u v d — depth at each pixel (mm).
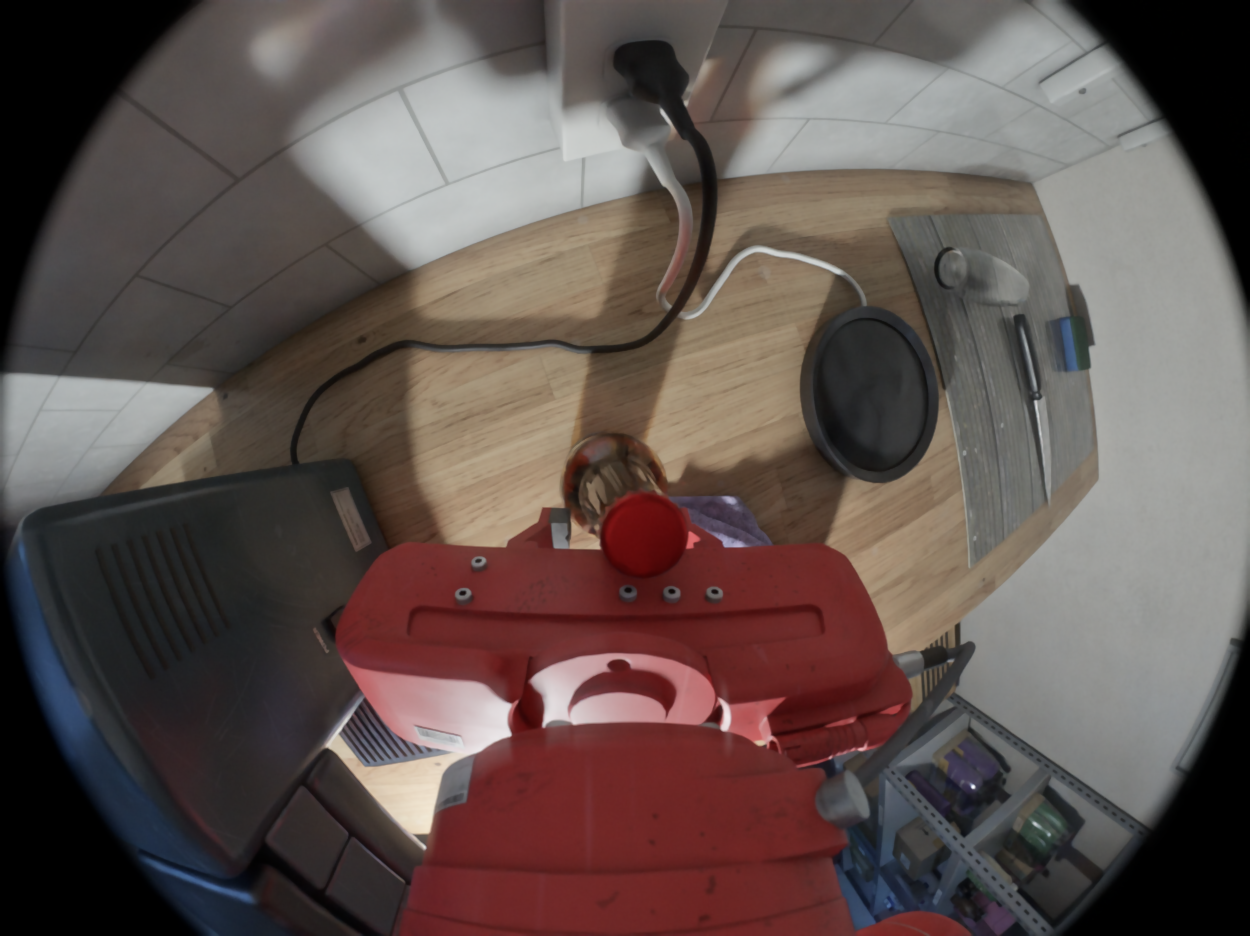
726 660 112
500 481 343
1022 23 80
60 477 158
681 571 150
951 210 381
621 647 101
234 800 77
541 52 136
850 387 360
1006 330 403
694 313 339
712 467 365
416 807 359
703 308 343
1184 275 184
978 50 127
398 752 305
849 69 179
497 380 335
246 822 75
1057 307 422
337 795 133
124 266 93
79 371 111
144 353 164
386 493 330
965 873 558
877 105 226
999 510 423
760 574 148
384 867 125
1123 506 424
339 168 155
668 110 127
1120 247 290
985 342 397
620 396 350
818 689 103
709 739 66
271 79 75
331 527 246
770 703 103
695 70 144
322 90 99
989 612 891
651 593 139
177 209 97
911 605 414
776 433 370
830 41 150
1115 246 300
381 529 332
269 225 161
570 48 113
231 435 300
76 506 58
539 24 116
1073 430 446
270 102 86
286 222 168
